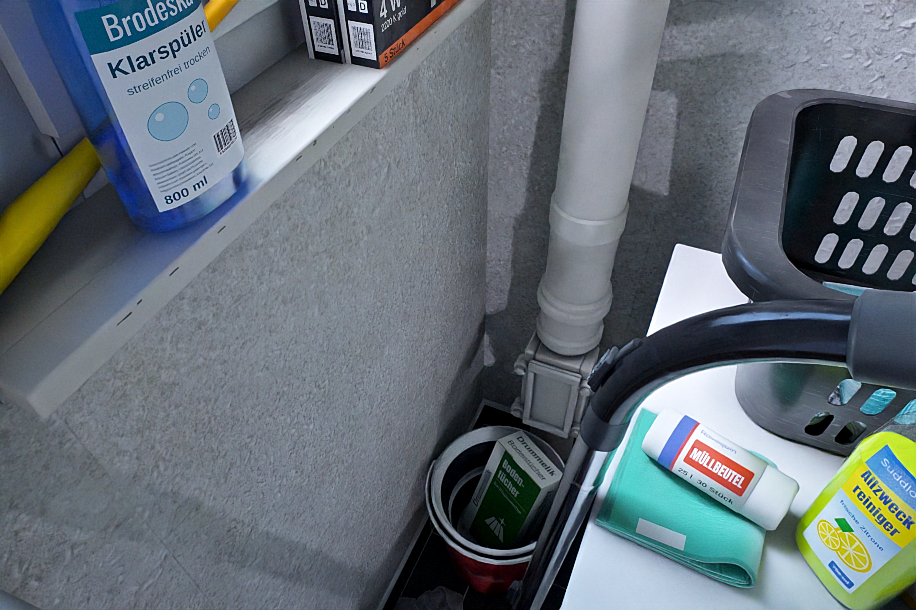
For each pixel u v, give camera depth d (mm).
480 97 998
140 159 405
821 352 359
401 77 657
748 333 384
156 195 426
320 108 577
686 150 961
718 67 863
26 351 381
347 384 845
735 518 606
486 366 1536
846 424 665
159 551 574
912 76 778
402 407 1075
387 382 977
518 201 1159
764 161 637
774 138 666
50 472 438
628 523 608
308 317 701
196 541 624
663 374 441
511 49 969
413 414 1140
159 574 584
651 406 718
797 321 365
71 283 422
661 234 1080
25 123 429
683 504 625
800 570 588
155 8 370
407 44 663
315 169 631
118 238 454
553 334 1152
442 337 1169
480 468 1407
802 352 366
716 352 402
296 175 536
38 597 459
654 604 570
